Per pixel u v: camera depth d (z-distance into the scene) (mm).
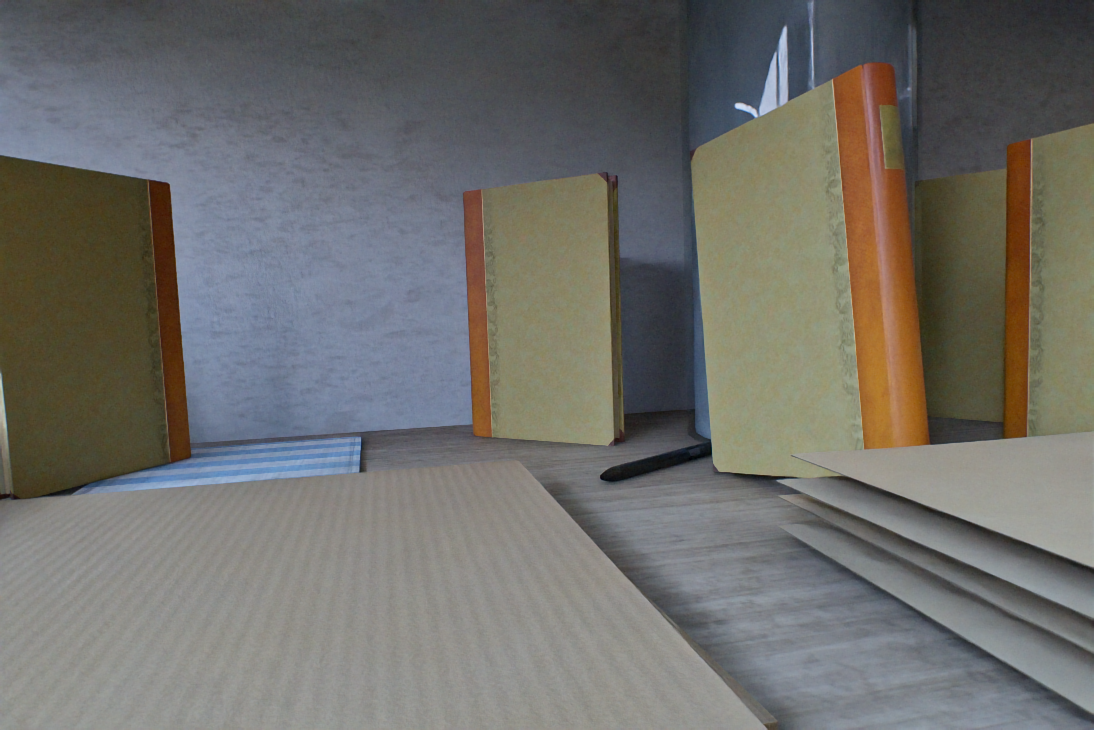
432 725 172
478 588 256
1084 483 259
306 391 733
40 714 181
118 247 531
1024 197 509
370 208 734
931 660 228
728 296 474
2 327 454
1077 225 472
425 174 743
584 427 608
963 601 255
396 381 752
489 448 605
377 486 411
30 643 222
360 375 744
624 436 612
